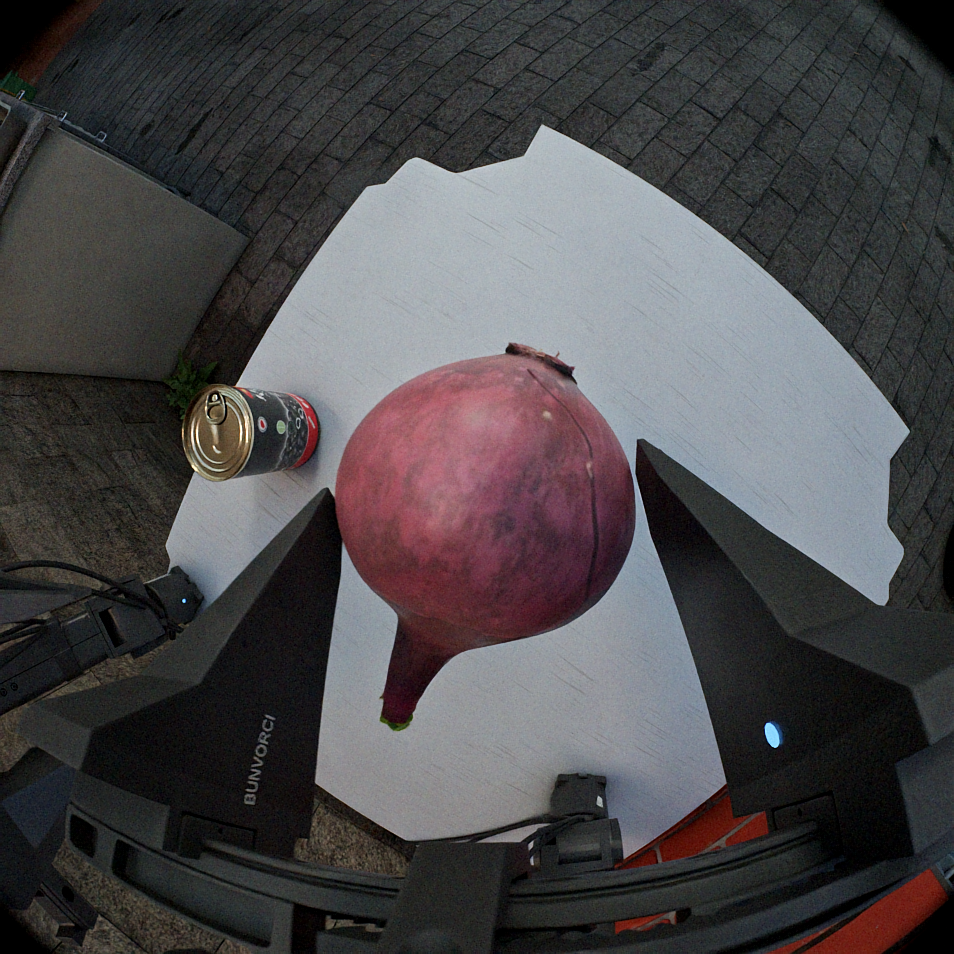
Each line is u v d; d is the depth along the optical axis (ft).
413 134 3.452
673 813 1.276
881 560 1.061
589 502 0.260
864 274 2.934
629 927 1.182
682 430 1.133
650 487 0.282
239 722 0.204
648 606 1.204
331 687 1.397
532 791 1.340
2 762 0.703
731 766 0.203
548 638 1.259
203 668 0.190
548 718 1.293
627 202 1.070
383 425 0.275
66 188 1.656
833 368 1.029
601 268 1.111
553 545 0.250
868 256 2.888
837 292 3.033
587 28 2.978
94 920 0.171
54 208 1.676
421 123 3.434
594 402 1.162
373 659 1.355
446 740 1.357
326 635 0.304
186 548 1.427
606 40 2.984
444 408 0.259
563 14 2.977
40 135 1.135
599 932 0.636
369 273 1.207
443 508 0.242
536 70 3.168
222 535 1.390
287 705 0.248
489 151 3.383
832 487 1.072
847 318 3.048
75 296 2.372
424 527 0.246
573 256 1.118
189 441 0.976
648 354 1.123
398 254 1.188
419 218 1.165
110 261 2.489
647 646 1.218
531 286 1.147
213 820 0.175
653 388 1.132
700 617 0.234
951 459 2.945
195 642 0.208
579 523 0.256
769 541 0.188
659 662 1.218
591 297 1.126
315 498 0.322
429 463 0.247
